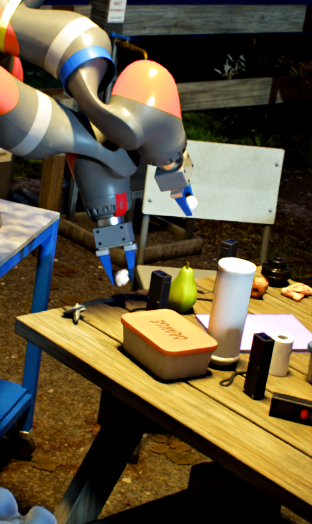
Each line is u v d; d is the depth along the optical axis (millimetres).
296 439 2340
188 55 9036
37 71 8209
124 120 2534
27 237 3192
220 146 3876
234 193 3923
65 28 2609
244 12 6451
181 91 6349
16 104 2536
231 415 2392
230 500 2895
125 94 2551
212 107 6537
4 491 2439
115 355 2561
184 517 2800
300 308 2940
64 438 3776
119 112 2539
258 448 2287
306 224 5945
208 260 5347
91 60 2594
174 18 6145
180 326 2568
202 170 3886
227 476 2670
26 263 5019
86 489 2610
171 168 2667
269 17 6587
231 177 3909
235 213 3935
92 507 2642
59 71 2624
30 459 3635
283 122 7679
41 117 2590
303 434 2362
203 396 2448
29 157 2640
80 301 4733
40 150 2619
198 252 5390
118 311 2769
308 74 7425
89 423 3884
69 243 5295
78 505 2610
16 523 2395
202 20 6274
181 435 2346
